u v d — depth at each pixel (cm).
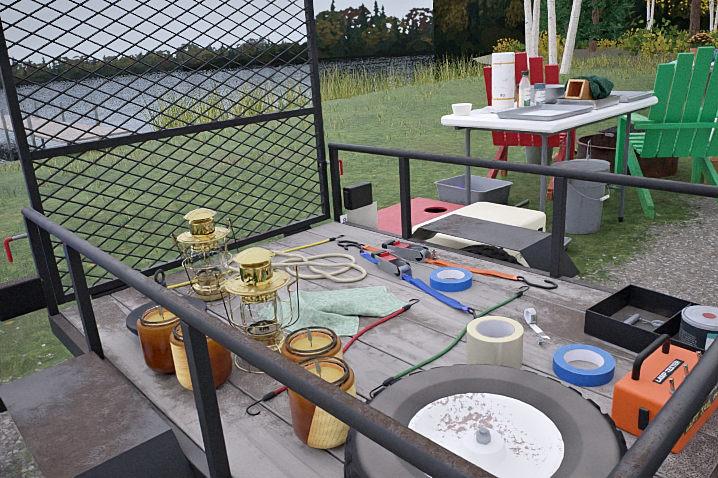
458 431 86.0
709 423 93.2
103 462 87.9
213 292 155.0
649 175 427.9
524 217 235.1
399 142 654.8
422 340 128.2
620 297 133.3
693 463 84.7
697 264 265.1
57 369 116.7
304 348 104.9
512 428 85.5
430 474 46.8
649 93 301.9
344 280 162.6
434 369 95.4
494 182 393.1
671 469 84.0
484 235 182.0
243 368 121.4
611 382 107.3
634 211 351.8
